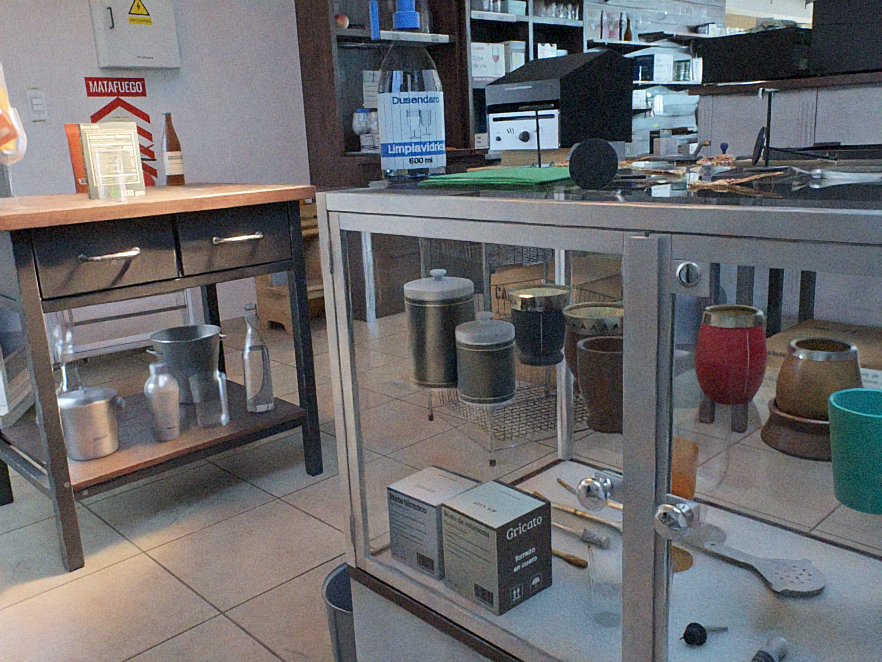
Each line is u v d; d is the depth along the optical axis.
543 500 1.070
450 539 1.077
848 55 3.641
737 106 4.077
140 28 3.662
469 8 4.758
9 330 3.329
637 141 6.782
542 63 3.214
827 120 3.785
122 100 3.771
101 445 2.097
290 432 2.834
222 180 4.182
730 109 4.106
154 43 3.715
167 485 2.445
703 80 4.180
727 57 4.065
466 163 4.741
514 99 3.071
